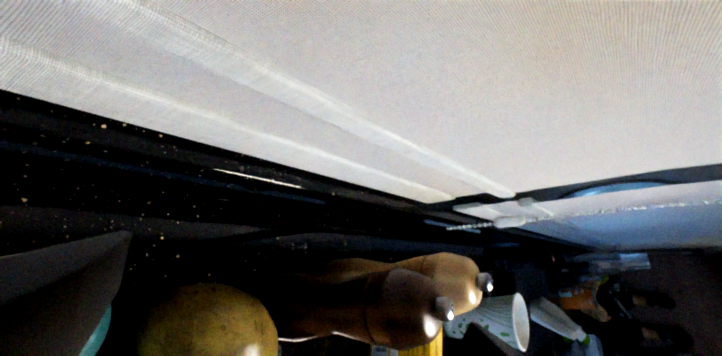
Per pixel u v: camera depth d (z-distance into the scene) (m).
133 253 0.252
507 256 0.926
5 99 0.159
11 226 0.206
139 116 0.180
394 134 0.203
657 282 2.208
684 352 2.086
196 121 0.189
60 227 0.222
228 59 0.125
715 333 2.090
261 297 0.314
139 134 0.199
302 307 0.289
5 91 0.159
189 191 0.282
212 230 0.302
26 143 0.175
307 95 0.153
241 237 0.323
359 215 0.436
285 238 0.363
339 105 0.166
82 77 0.144
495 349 0.063
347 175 0.304
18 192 0.211
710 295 2.108
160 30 0.109
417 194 0.392
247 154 0.242
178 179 0.248
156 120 0.186
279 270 0.350
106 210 0.244
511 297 0.552
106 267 0.051
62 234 0.222
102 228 0.240
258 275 0.330
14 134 0.164
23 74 0.141
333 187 0.322
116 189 0.251
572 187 0.583
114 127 0.189
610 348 2.282
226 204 0.317
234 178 0.251
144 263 0.257
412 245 0.562
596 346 1.586
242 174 0.248
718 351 2.083
